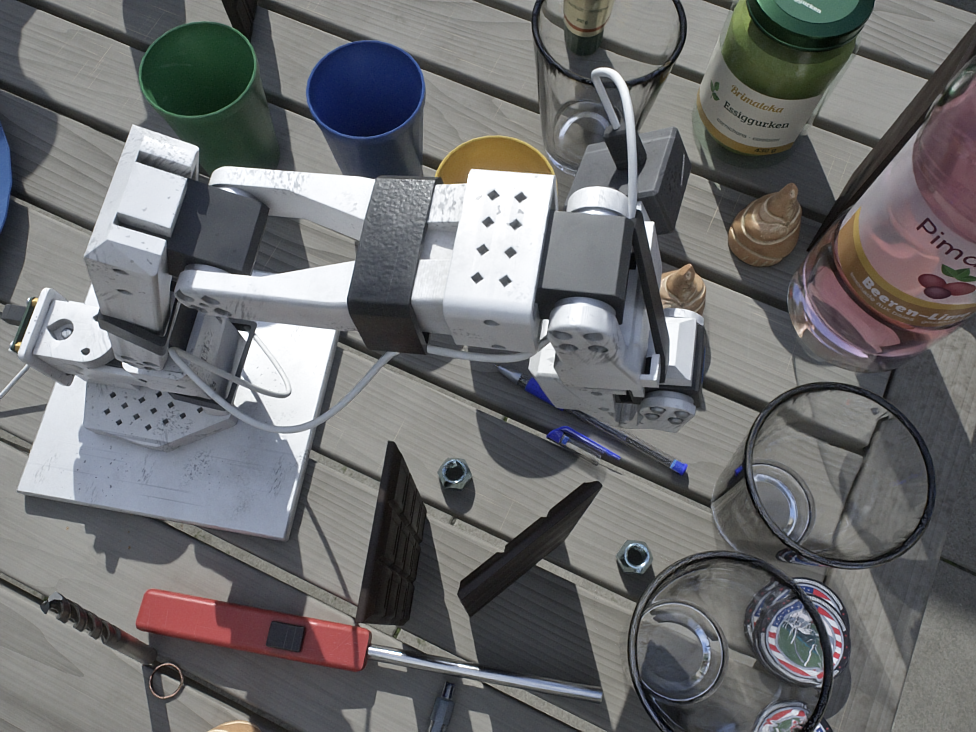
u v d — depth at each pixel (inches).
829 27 17.61
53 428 19.60
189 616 17.78
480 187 10.15
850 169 22.25
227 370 17.68
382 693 18.01
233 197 11.14
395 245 10.32
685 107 22.94
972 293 15.12
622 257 9.79
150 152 10.56
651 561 18.48
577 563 18.89
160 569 18.92
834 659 17.56
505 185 10.11
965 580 46.88
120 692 18.06
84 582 18.84
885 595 18.61
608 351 10.09
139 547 19.09
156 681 18.13
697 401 12.76
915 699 44.85
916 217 14.39
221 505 18.97
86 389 19.30
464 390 20.33
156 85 19.61
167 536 19.17
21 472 19.69
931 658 45.53
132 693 18.05
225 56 20.29
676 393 12.44
